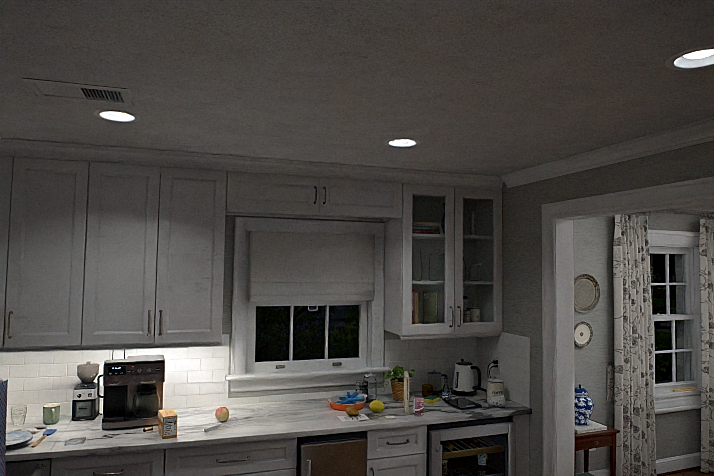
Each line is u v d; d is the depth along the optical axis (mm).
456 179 3526
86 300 2744
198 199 2974
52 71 1699
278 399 3368
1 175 2644
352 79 1759
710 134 2167
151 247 2868
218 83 1811
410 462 2994
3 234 2632
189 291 2929
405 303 3355
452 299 3470
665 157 2398
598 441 3747
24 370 2901
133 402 2744
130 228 2845
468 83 1780
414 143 2676
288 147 2795
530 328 3306
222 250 2995
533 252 3306
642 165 2522
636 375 4189
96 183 2793
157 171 2901
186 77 1754
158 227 3188
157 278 2869
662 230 4534
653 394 4247
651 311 4290
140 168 2872
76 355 2995
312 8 1271
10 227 2645
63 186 2746
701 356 4514
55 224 2723
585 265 4269
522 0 1215
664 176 2401
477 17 1304
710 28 1326
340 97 1951
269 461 2732
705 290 4536
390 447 2964
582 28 1350
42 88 1854
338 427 2840
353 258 3536
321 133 2489
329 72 1698
